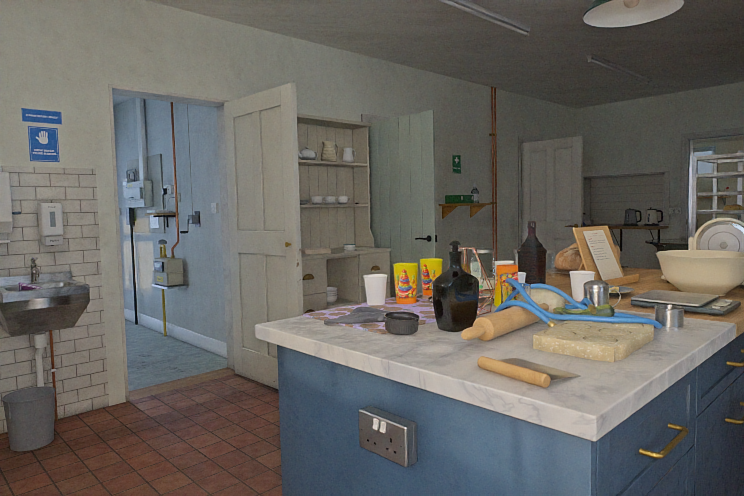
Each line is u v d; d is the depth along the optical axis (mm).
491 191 6208
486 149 6111
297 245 3330
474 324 1235
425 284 1878
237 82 3892
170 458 2611
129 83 3368
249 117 3618
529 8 3713
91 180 3233
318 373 1343
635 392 878
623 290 1822
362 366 1142
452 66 5195
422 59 4926
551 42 4501
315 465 1378
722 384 1381
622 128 7174
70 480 2416
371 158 4798
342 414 1283
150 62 3455
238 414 3159
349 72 4637
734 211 3220
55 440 2851
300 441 1421
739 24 4151
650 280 2116
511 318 1270
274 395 3471
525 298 1370
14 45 2940
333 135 4493
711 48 4785
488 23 3998
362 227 4620
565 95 6697
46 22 3043
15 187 2965
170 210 5069
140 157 5375
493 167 6146
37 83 3022
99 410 3275
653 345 1151
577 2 3623
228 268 4015
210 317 4596
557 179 6294
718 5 3738
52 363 3094
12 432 2717
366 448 1171
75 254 3185
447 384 973
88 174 3221
